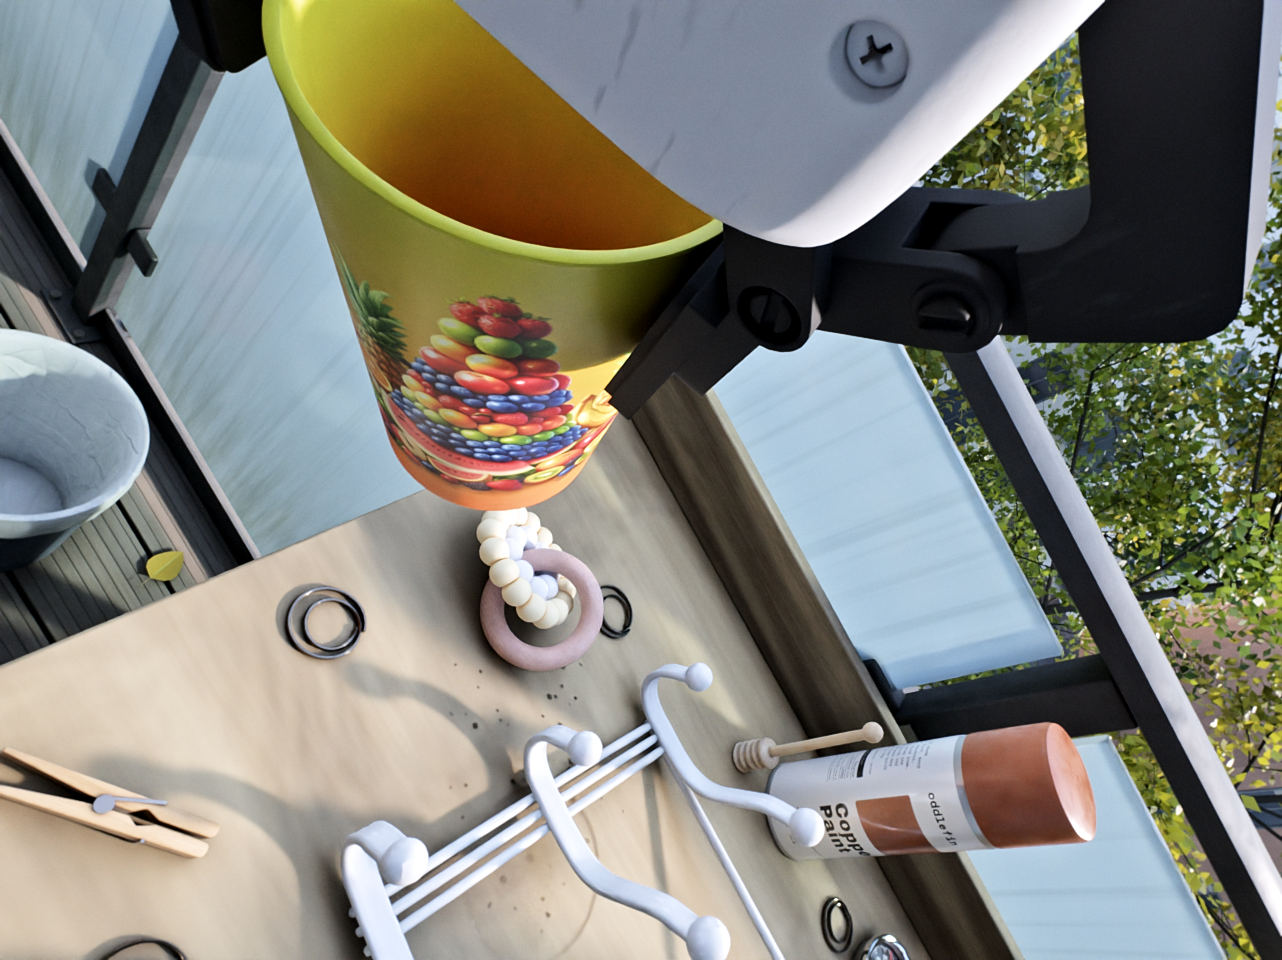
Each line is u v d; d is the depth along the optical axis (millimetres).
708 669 416
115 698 264
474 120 163
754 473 516
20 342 788
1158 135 61
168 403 1123
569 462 192
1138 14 55
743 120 56
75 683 258
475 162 173
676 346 104
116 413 852
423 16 137
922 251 82
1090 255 71
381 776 322
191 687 282
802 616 529
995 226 81
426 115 155
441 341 125
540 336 119
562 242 197
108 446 881
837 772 475
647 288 114
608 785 394
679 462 539
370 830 279
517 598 365
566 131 168
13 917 226
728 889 447
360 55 132
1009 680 541
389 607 354
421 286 111
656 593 498
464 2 62
